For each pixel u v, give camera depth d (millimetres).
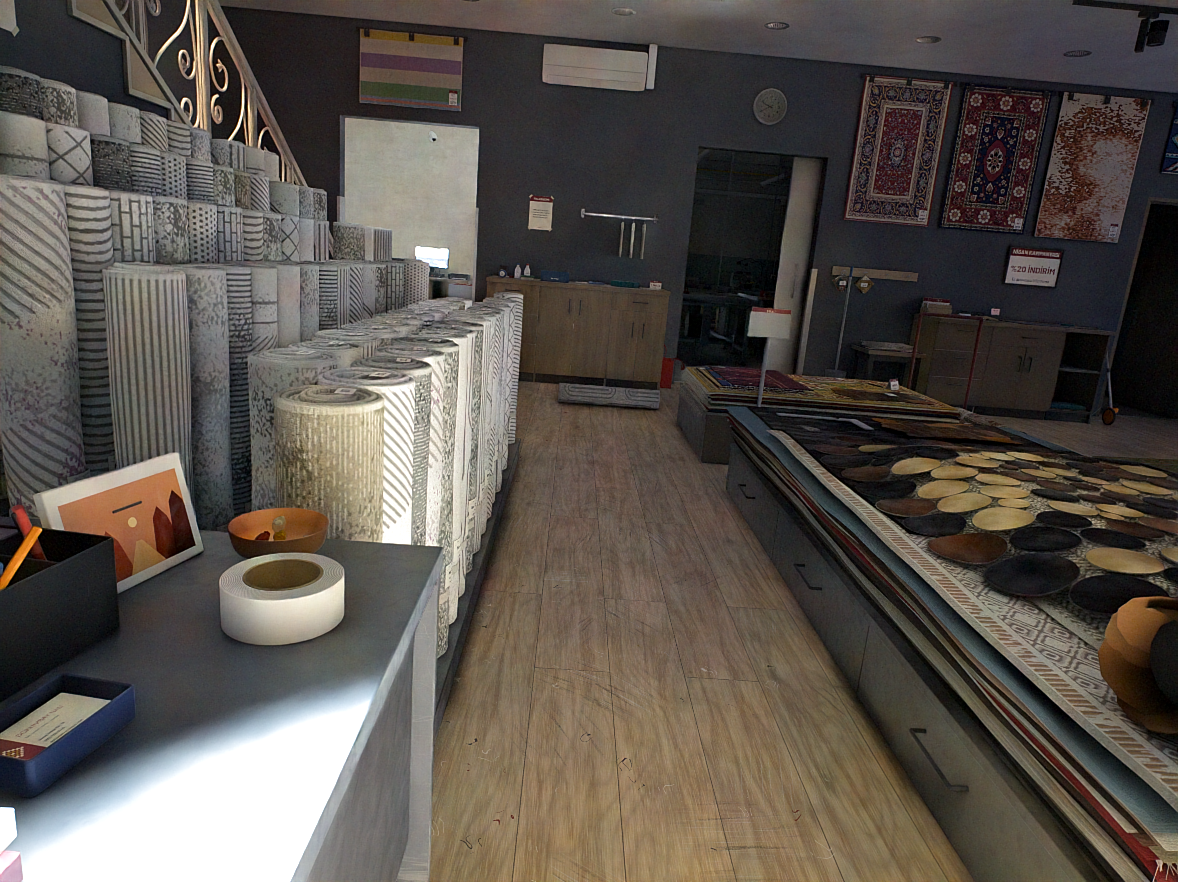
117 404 1398
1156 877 1034
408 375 1384
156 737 593
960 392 6920
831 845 1563
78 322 1515
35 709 592
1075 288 7232
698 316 9917
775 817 1630
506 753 1766
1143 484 2352
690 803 1651
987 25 5477
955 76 6770
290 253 2538
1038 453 2690
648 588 2719
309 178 6891
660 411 5966
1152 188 7025
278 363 1362
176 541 890
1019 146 6897
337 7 6319
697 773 1751
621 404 5967
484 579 2683
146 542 850
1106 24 5263
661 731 1896
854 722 2002
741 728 1936
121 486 827
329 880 686
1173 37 5411
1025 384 6911
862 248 7113
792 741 1899
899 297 7227
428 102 6737
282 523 918
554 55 6485
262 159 3249
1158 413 7910
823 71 6743
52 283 1379
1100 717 1222
